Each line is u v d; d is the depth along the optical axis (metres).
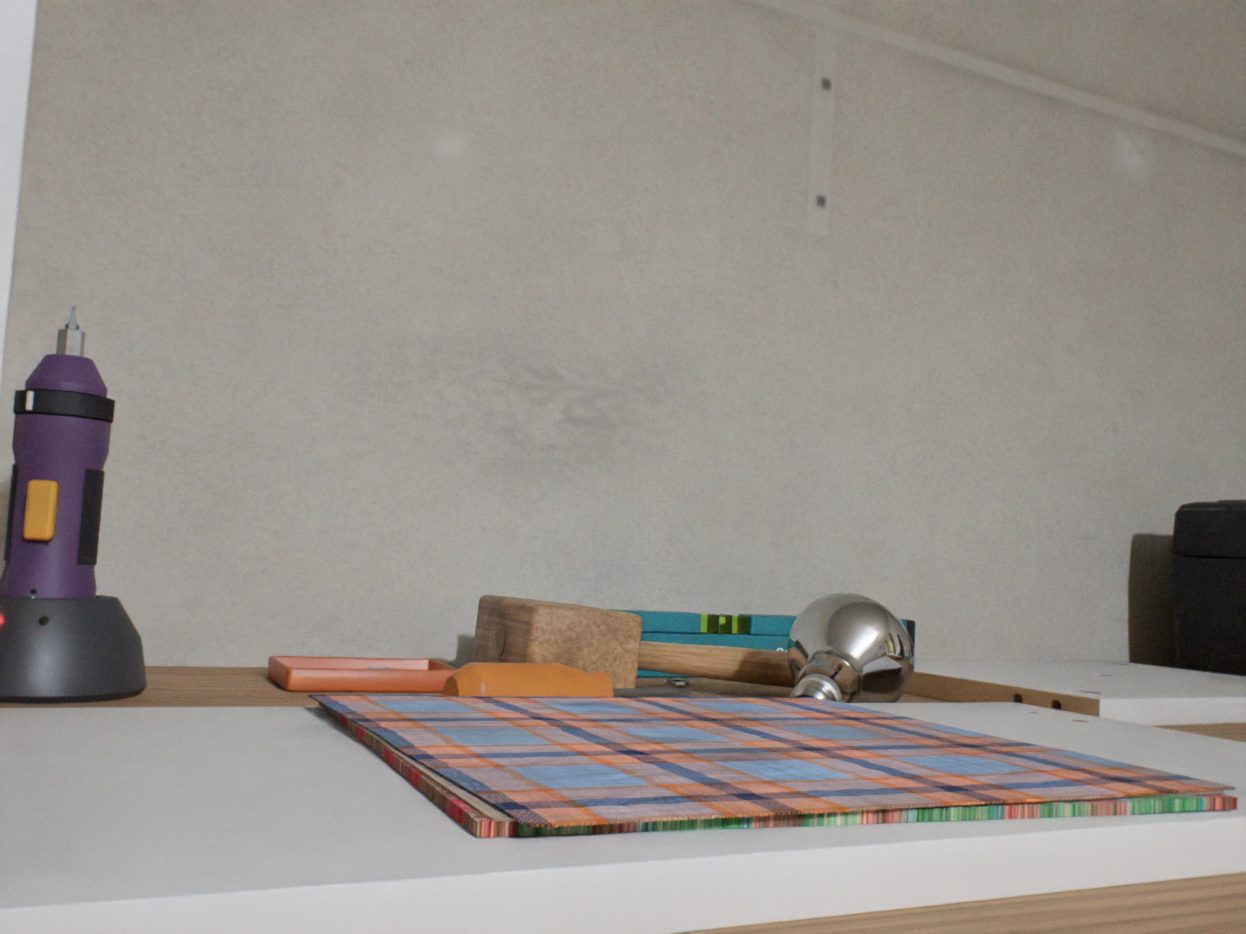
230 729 0.462
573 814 0.318
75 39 0.840
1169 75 1.372
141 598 0.846
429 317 0.952
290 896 0.257
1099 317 1.304
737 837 0.329
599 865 0.292
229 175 0.885
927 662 1.026
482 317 0.973
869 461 1.150
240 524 0.879
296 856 0.283
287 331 0.900
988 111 1.239
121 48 0.853
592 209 1.023
